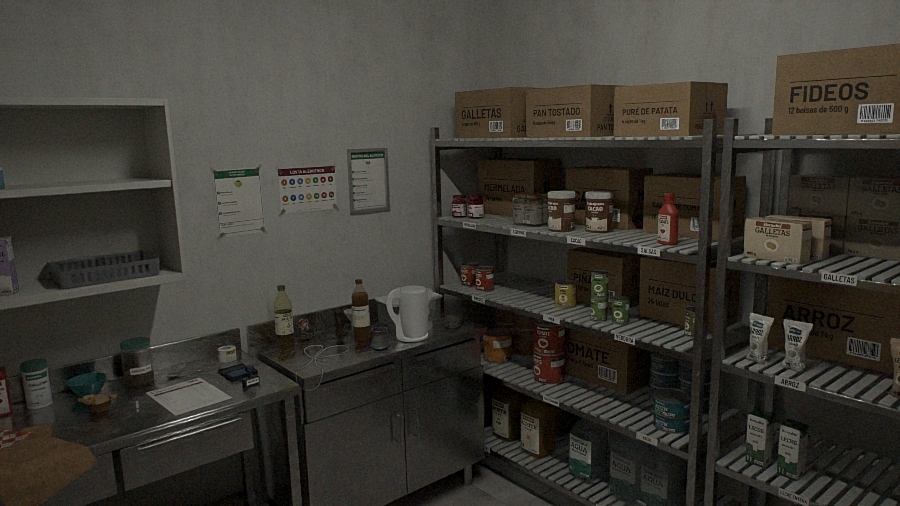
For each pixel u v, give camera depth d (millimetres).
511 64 3656
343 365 2719
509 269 3904
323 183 3141
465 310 3860
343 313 3284
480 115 3276
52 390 2483
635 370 3068
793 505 2761
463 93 3355
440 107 3544
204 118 2741
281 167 2993
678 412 2619
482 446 3349
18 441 2097
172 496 2862
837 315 2275
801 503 2189
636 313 2950
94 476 2083
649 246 2511
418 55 3406
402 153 3420
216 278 2863
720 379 2363
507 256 3902
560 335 3146
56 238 2433
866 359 2222
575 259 3153
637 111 2575
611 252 3086
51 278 2388
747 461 2405
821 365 2267
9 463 1950
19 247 2362
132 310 2655
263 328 3012
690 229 2672
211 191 2800
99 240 2528
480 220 3345
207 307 2854
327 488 2761
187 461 2274
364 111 3239
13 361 2409
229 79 2788
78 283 2269
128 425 2200
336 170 3180
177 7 2617
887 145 1853
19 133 2317
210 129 2763
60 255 2449
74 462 2015
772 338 2467
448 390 3143
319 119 3086
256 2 2820
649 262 2834
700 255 2345
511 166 3404
